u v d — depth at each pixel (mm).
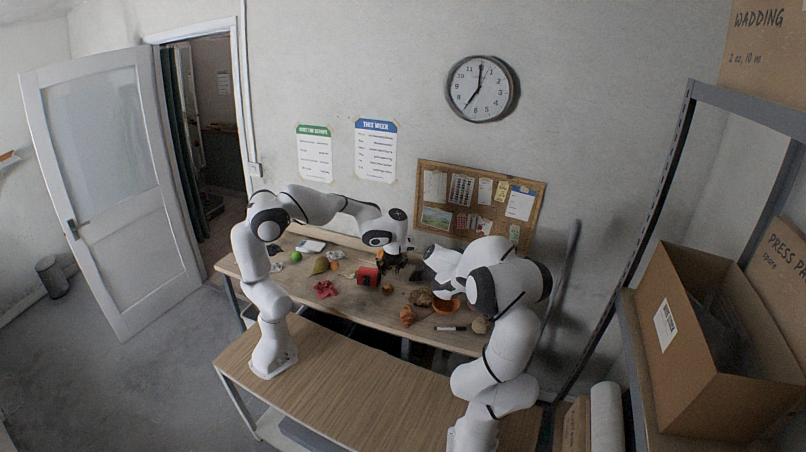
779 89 326
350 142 1569
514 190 1413
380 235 1200
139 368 1871
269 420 1620
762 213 666
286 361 1294
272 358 1228
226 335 2274
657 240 1294
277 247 1804
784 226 533
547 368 1853
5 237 1767
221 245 3254
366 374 1296
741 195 851
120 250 1907
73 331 1978
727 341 594
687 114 653
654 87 1027
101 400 1576
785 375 415
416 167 1524
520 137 1308
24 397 1349
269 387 1190
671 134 1080
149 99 1813
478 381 844
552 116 1224
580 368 1136
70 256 2501
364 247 1826
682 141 687
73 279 2490
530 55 1140
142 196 1980
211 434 1604
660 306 691
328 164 1665
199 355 2077
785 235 526
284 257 1738
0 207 1684
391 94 1393
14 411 1227
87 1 1646
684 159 1101
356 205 1238
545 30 1076
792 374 397
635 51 993
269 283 1145
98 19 1697
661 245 763
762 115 350
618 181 1247
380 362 1353
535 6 1043
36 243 2100
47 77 1126
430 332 1369
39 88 1104
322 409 1139
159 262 2248
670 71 975
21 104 1678
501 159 1379
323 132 1586
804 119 256
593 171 1267
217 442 1570
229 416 1731
